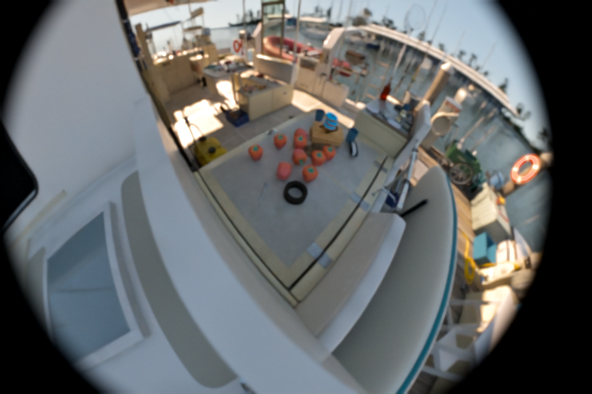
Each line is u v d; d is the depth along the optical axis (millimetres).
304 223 716
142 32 1579
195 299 121
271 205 771
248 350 93
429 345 197
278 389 65
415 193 1186
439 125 1803
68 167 348
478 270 767
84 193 414
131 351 147
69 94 274
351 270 399
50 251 193
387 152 1101
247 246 640
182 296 120
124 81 437
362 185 870
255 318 115
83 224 305
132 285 265
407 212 1035
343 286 352
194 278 135
